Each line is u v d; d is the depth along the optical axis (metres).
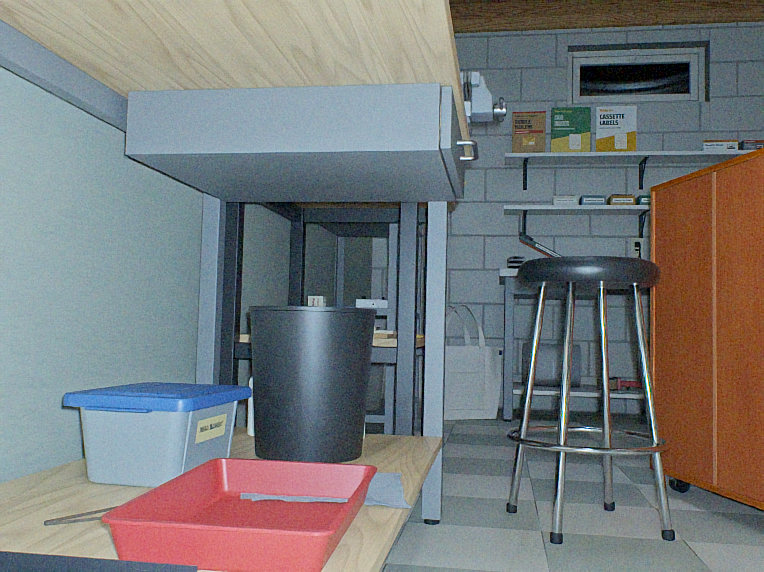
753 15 4.150
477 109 1.631
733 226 1.806
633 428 3.510
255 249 2.346
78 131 1.357
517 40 4.414
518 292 3.636
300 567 0.708
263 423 1.331
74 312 1.353
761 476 1.674
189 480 0.940
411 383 1.836
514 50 4.413
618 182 4.264
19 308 1.198
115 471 1.091
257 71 1.207
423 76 1.210
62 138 1.308
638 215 4.233
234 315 1.922
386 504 1.000
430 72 1.190
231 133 1.290
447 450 2.723
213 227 1.804
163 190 1.702
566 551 1.498
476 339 4.332
